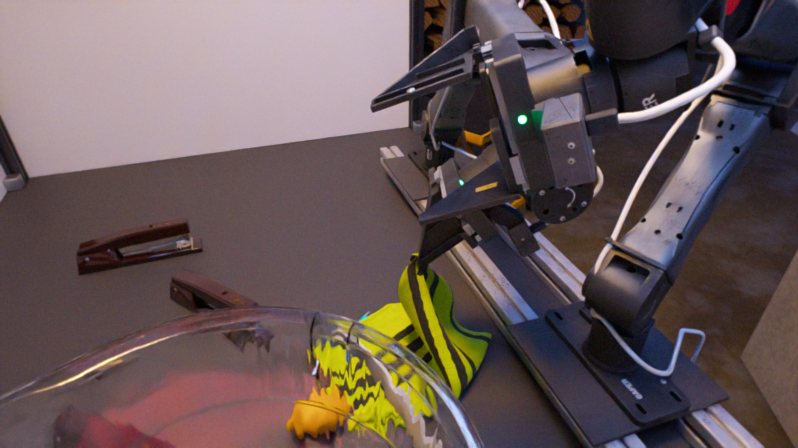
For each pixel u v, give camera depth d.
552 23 0.560
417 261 0.610
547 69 0.353
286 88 1.214
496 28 0.554
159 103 1.138
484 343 0.693
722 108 0.535
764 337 1.712
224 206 1.024
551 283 0.795
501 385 0.648
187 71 1.122
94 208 1.018
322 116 1.281
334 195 1.061
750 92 0.529
